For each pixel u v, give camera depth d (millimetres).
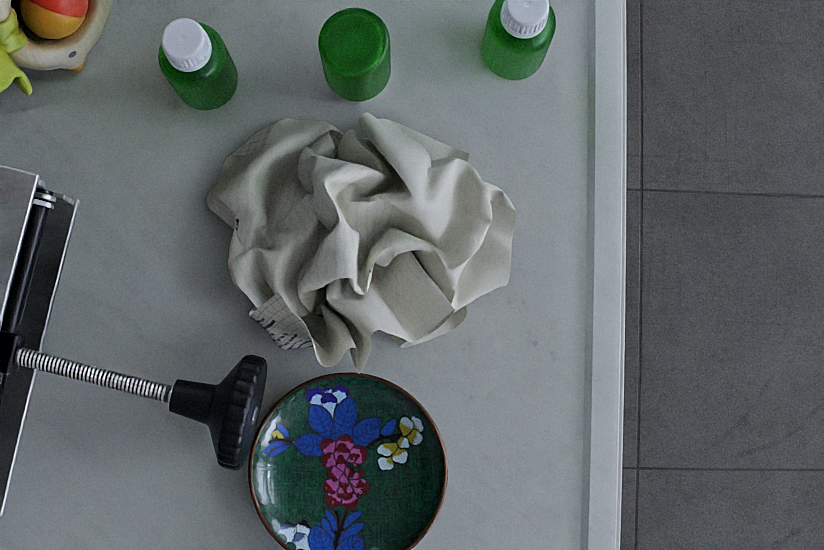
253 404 637
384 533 679
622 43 708
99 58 707
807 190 1611
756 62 1624
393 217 690
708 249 1604
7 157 702
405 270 679
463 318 691
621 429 691
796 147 1615
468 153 697
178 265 697
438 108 705
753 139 1616
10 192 615
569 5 710
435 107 705
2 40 659
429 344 694
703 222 1607
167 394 646
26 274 651
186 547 685
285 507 680
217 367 693
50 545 685
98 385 649
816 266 1603
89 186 701
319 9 709
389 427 685
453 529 686
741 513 1578
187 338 694
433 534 686
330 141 685
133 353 694
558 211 700
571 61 707
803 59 1625
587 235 699
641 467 1583
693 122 1617
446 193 682
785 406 1589
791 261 1603
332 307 665
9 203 615
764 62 1624
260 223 676
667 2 1630
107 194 701
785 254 1604
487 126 704
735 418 1588
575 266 698
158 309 696
